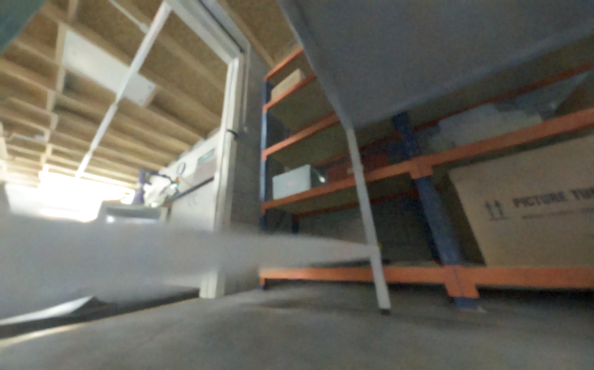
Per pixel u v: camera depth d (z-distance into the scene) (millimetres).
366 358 328
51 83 2213
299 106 1567
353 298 771
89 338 484
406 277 661
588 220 494
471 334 399
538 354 314
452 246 613
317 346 380
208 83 2360
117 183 5089
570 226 509
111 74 2065
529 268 504
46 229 52
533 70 837
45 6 1533
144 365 342
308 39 461
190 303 830
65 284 53
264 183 1287
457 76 612
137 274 67
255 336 444
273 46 1983
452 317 503
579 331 388
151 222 74
